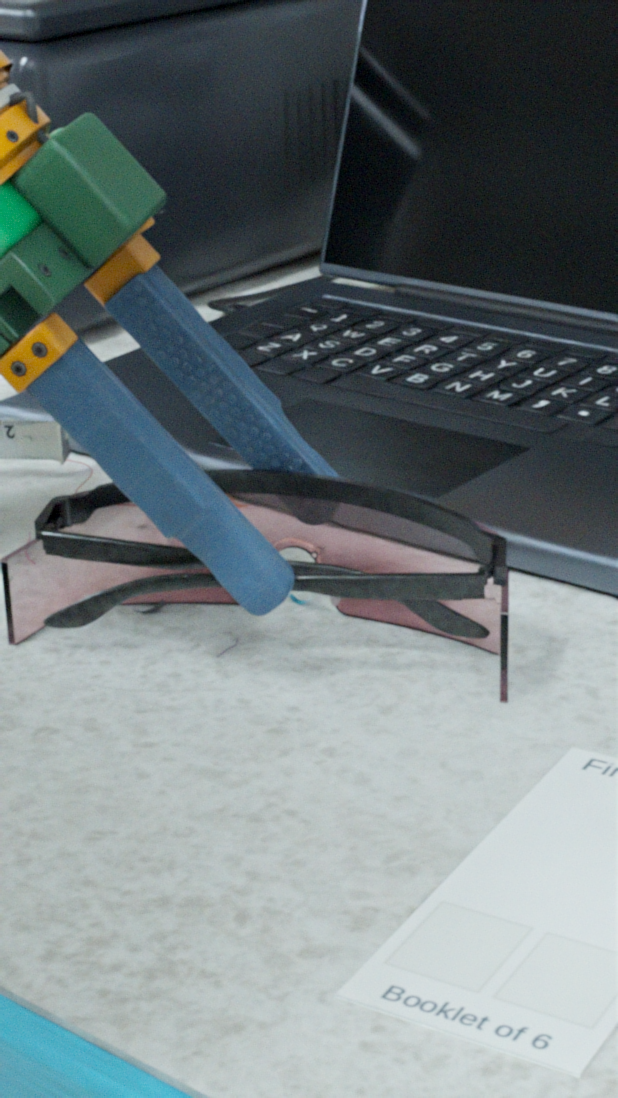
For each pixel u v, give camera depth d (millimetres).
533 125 911
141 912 507
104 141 598
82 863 529
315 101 1029
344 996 470
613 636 645
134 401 594
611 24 887
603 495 715
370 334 899
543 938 490
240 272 1018
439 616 626
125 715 605
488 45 924
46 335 577
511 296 921
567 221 902
